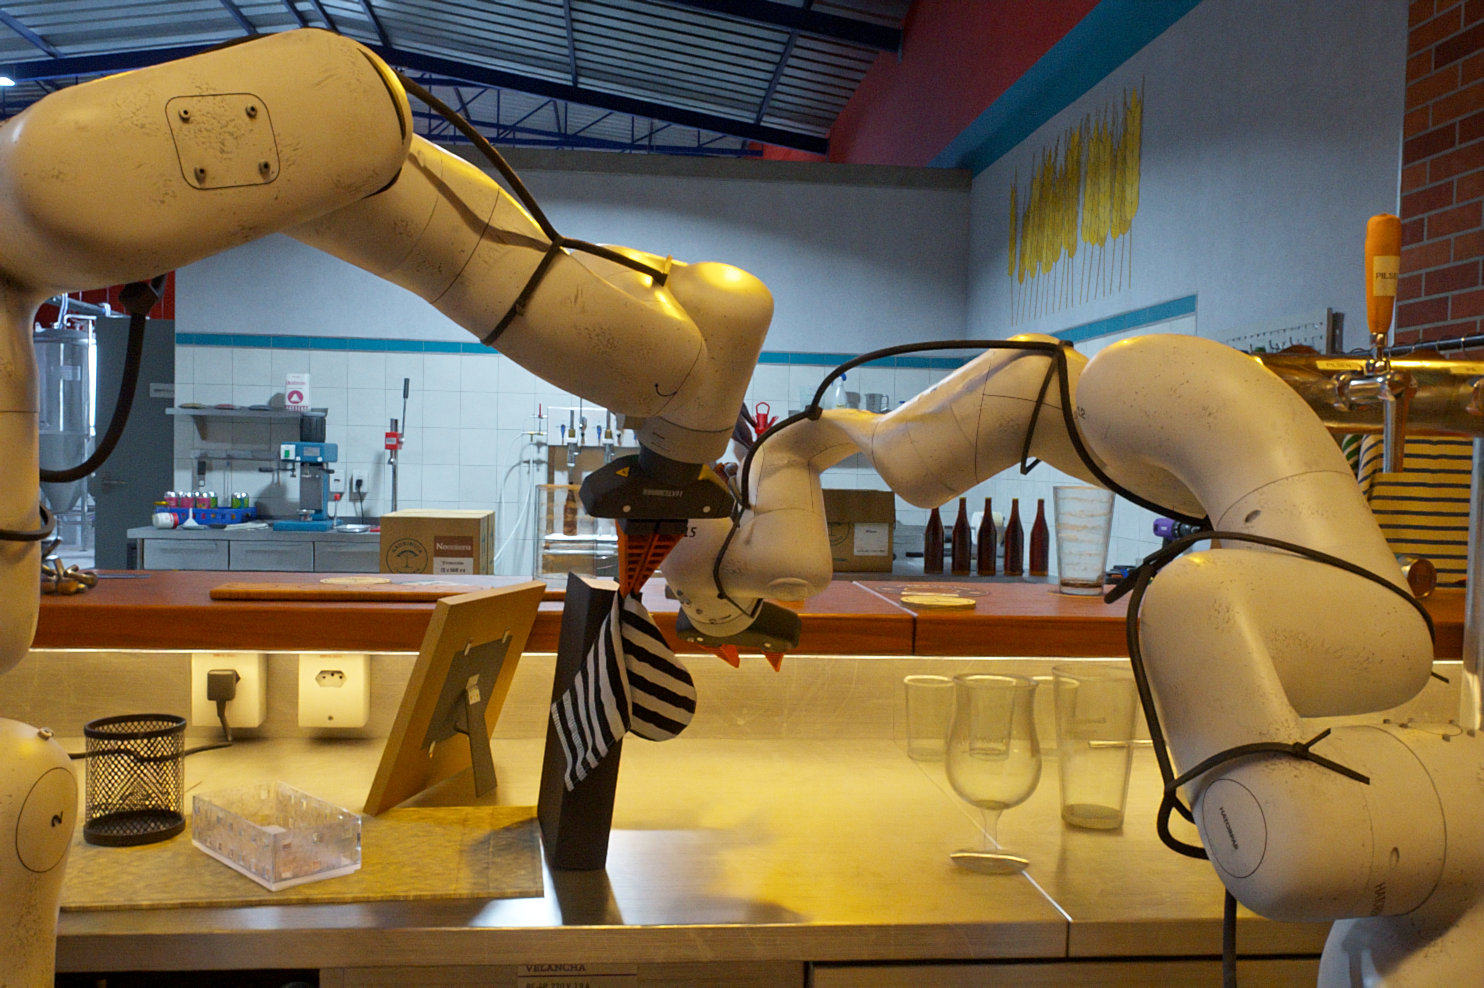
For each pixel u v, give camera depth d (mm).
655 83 11439
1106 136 5094
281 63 587
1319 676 662
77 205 528
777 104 11389
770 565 1040
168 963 901
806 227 6986
